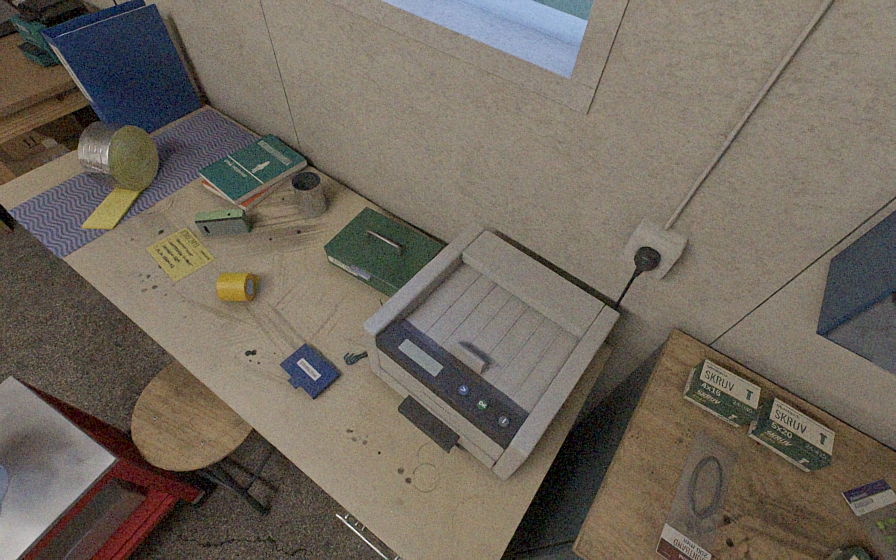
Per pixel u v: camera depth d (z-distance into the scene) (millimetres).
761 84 525
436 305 849
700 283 770
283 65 1068
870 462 728
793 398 786
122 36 1139
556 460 1357
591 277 926
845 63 468
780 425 702
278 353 940
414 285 819
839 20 449
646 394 769
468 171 933
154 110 1300
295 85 1094
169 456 1048
